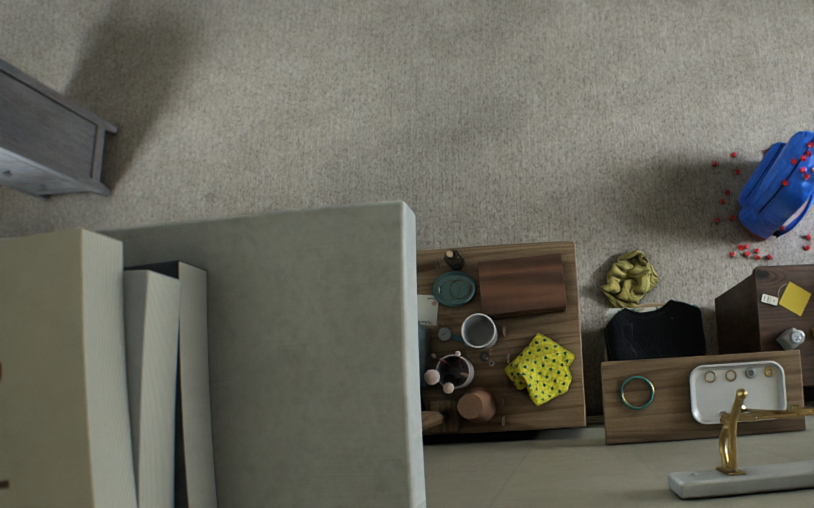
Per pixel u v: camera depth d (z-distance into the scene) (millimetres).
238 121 2362
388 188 2336
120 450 198
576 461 934
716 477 560
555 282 1397
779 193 1962
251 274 256
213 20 2411
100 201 2323
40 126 1974
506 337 1459
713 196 2346
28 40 2397
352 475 248
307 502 246
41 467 182
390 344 254
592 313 2294
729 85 2395
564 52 2402
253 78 2383
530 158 2354
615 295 2273
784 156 1946
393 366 253
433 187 2338
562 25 2415
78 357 186
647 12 2426
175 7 2417
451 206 2331
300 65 2389
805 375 1657
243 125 2361
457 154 2353
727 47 2413
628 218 2333
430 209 2329
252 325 254
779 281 1683
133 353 208
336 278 256
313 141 2355
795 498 511
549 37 2409
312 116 2366
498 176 2345
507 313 1400
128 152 2346
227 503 246
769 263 2321
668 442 1162
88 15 2412
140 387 207
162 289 220
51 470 182
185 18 2412
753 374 1185
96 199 2324
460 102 2376
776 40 2420
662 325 1826
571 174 2348
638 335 1820
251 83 2380
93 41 2399
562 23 2416
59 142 2061
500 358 1454
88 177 2197
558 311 1463
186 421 230
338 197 2331
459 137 2360
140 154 2345
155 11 2415
